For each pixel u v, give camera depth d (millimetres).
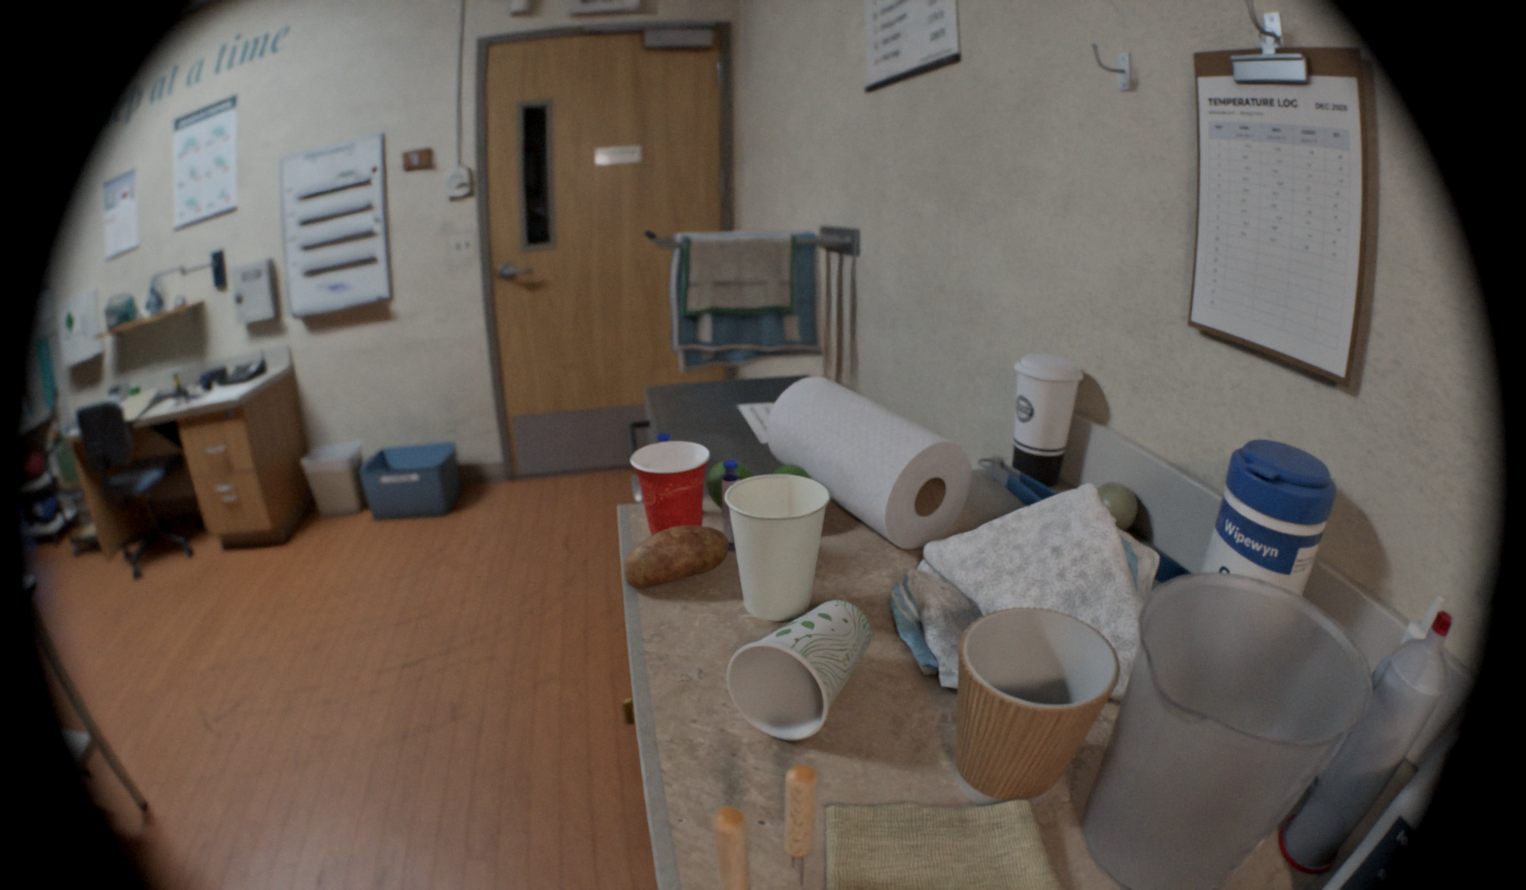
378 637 1943
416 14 2180
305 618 1997
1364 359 392
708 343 1738
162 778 1151
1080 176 760
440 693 1723
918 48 1107
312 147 2302
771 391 1507
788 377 1619
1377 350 375
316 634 1918
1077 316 830
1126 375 747
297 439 2725
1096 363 805
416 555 2463
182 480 2690
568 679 1826
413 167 2475
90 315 2084
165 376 2443
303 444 2794
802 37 1782
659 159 2747
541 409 3077
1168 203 614
